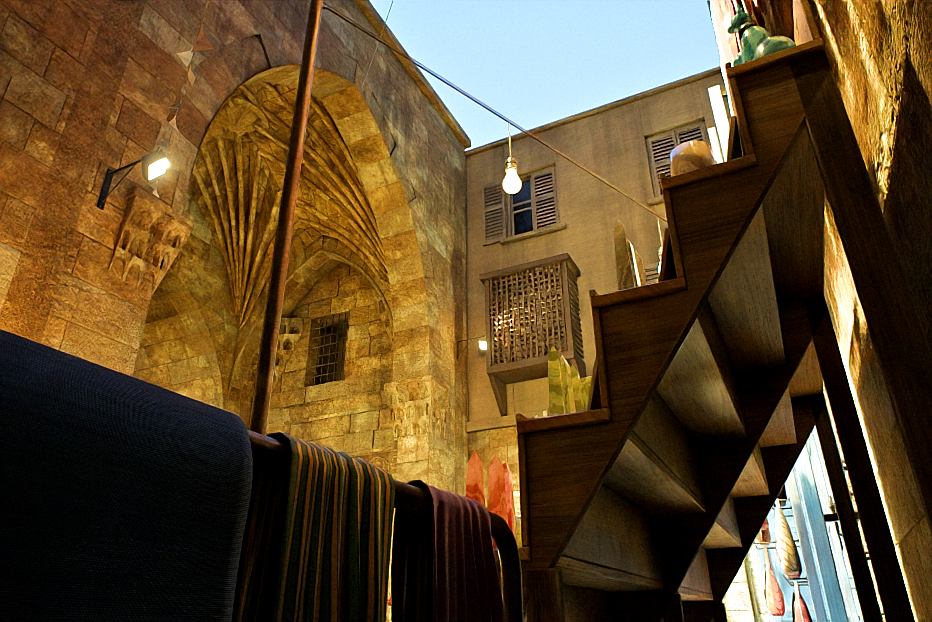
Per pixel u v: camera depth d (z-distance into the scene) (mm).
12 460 266
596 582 1405
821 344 1798
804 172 1346
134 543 309
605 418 965
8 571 258
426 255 10266
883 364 839
